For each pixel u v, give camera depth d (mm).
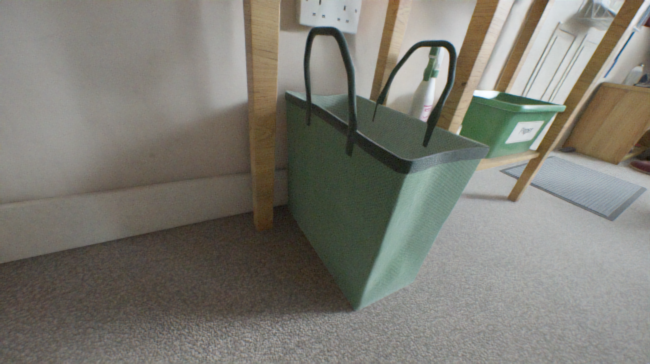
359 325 433
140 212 523
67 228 470
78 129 417
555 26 984
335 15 511
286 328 413
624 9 630
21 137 388
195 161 541
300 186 571
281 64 529
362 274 397
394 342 415
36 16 337
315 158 481
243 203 642
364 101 588
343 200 412
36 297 403
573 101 739
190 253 521
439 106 422
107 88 410
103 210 485
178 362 352
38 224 444
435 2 645
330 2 493
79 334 366
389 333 427
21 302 394
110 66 398
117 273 459
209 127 520
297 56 538
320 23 504
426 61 732
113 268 467
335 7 503
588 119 1620
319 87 601
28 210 426
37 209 432
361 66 630
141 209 521
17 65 350
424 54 715
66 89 386
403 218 357
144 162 492
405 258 455
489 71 911
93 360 341
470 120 703
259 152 495
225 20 443
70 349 348
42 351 342
